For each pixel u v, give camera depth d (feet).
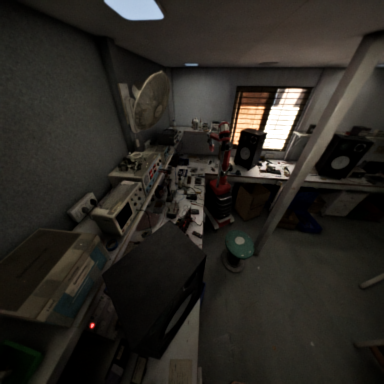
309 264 6.807
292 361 4.396
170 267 1.912
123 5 1.676
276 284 6.102
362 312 5.375
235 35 2.711
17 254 1.655
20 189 1.839
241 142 8.228
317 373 4.217
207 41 3.104
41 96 2.001
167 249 2.121
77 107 2.571
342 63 5.669
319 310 5.408
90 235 1.874
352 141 6.795
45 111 2.064
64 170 2.408
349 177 7.996
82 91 2.651
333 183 7.651
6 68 1.637
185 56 4.747
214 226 7.960
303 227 8.206
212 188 7.342
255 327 5.006
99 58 3.005
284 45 3.319
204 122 9.041
